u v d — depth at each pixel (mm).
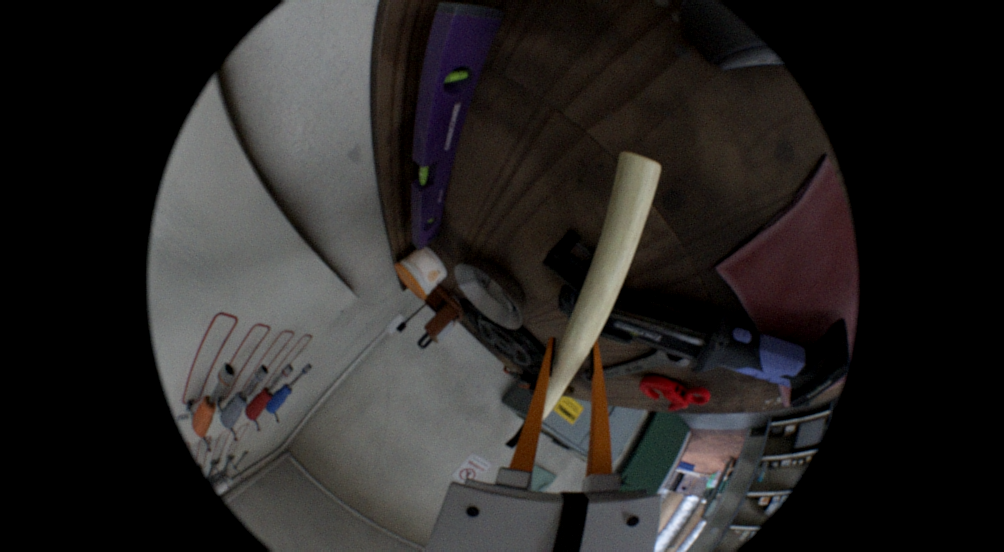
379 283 608
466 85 152
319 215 226
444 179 278
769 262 82
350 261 385
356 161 216
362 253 406
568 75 110
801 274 56
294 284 221
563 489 1391
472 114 187
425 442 1234
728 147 71
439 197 310
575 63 99
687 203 121
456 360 1489
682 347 158
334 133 153
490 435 1395
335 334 560
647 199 90
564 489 1393
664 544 1534
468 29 87
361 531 621
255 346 185
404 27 85
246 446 229
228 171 53
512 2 72
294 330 281
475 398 1450
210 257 68
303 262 215
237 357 145
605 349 324
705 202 109
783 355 70
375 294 643
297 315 268
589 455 102
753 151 57
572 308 238
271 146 95
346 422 1080
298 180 156
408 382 1334
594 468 88
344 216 277
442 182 281
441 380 1414
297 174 149
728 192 90
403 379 1328
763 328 105
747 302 113
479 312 544
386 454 1104
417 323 1472
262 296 166
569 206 202
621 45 70
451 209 340
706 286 146
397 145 230
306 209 197
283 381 324
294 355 324
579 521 54
